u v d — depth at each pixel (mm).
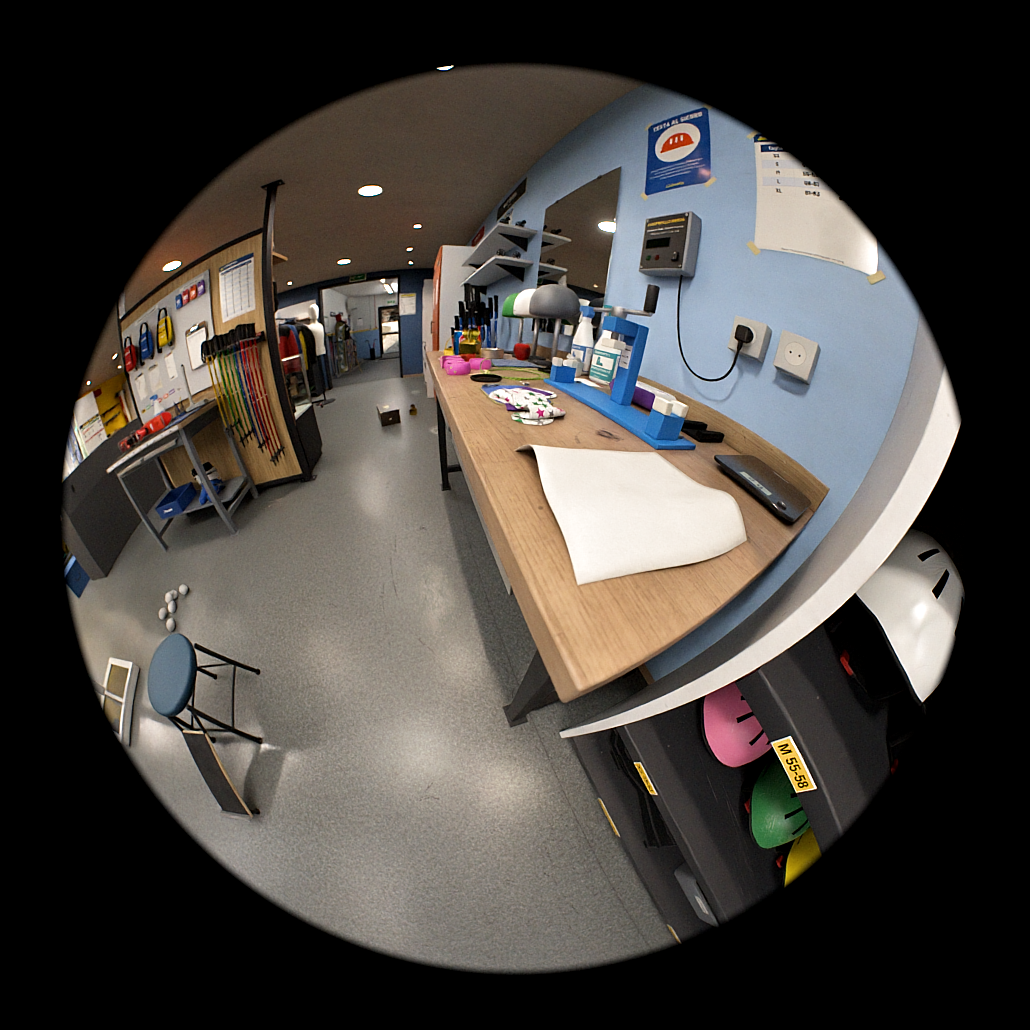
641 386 552
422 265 3163
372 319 6944
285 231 783
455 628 1014
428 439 2352
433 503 1623
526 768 616
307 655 784
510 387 538
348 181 520
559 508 208
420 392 3744
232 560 1019
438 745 649
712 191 181
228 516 1100
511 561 186
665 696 277
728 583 166
